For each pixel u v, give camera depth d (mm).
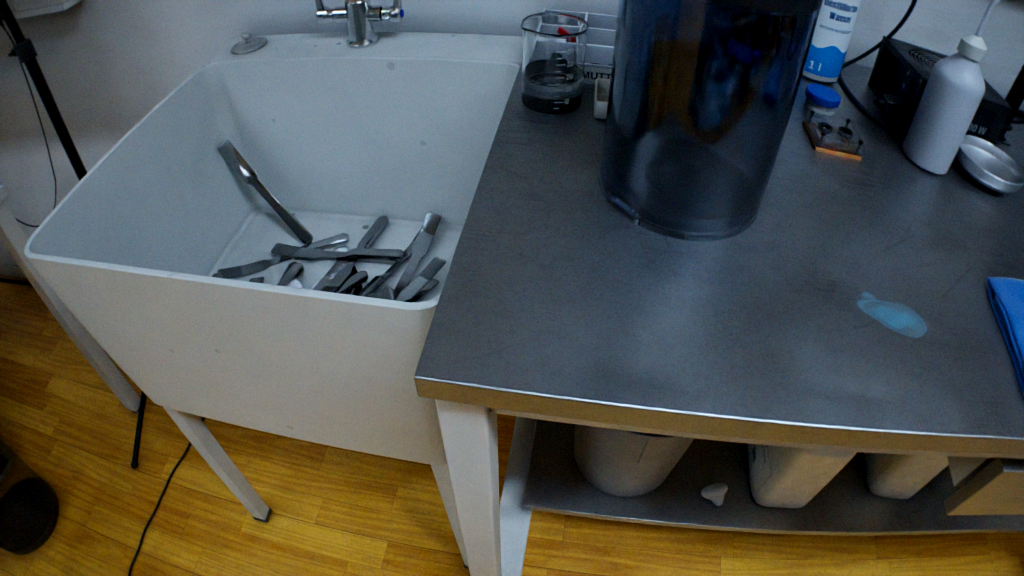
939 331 401
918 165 569
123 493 1197
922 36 717
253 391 659
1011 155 627
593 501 1012
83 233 633
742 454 1069
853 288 434
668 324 407
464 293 427
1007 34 664
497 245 463
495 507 591
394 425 656
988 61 706
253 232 1011
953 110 498
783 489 925
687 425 367
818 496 997
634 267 446
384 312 479
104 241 675
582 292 428
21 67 1017
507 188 514
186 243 862
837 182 538
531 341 397
